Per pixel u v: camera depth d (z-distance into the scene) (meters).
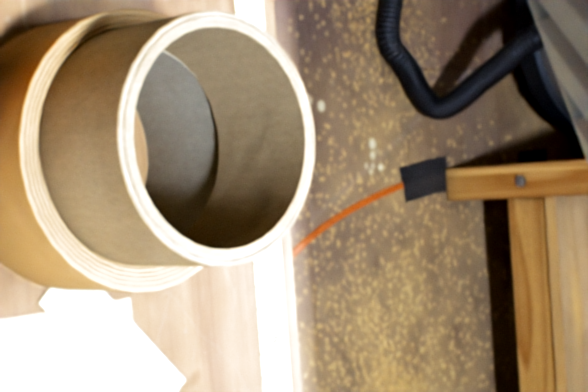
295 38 1.816
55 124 0.486
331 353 1.838
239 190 0.534
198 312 0.600
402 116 1.944
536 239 1.899
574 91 0.068
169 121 0.570
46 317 0.549
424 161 1.969
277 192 0.517
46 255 0.507
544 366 1.902
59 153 0.484
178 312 0.593
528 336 1.919
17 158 0.491
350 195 1.872
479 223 2.045
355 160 1.880
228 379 0.610
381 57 1.921
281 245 0.633
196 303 0.599
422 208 1.965
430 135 1.981
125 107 0.461
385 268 1.911
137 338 0.577
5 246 0.521
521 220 1.915
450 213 2.003
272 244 0.501
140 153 0.583
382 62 1.922
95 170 0.470
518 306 1.928
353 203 1.875
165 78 0.554
